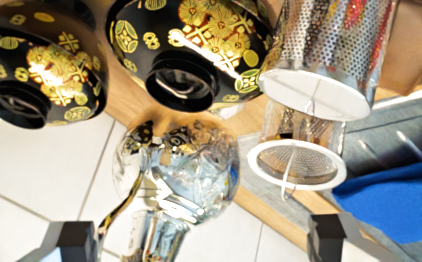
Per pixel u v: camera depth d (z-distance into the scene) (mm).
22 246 559
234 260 785
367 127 573
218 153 494
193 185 481
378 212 691
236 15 357
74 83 455
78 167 626
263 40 372
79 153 631
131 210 499
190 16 354
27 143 586
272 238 858
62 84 452
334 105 350
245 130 636
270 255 846
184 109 408
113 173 514
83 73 457
